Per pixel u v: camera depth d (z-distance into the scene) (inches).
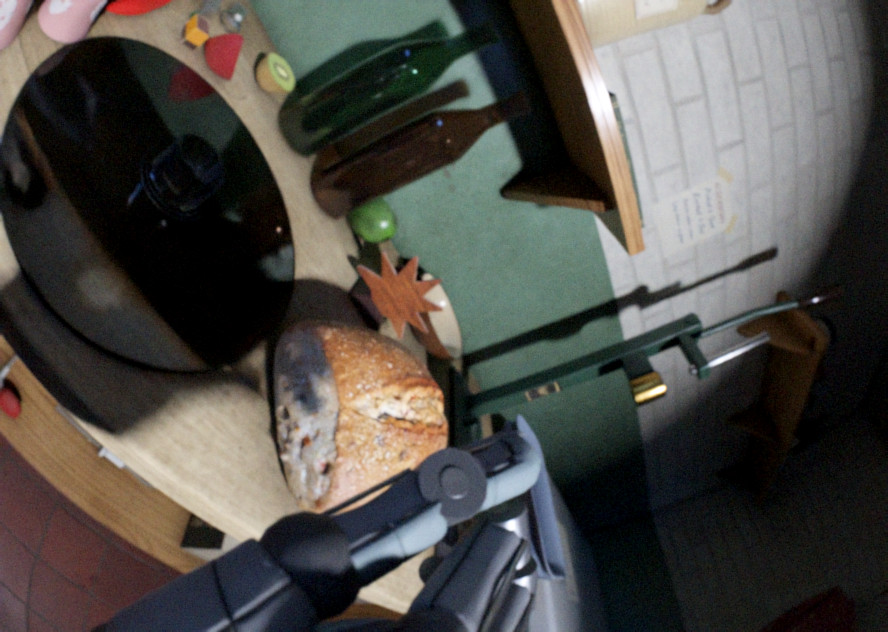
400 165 24.81
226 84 14.08
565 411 39.37
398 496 3.46
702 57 19.99
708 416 41.71
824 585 29.30
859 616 17.82
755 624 32.71
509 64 21.15
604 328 32.92
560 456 44.54
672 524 53.95
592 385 37.14
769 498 47.34
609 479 48.93
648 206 26.38
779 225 26.85
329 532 2.86
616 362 25.86
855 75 17.99
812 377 27.28
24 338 4.65
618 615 46.18
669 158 24.24
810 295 21.60
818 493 41.92
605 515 56.58
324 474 9.57
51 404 17.93
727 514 49.87
